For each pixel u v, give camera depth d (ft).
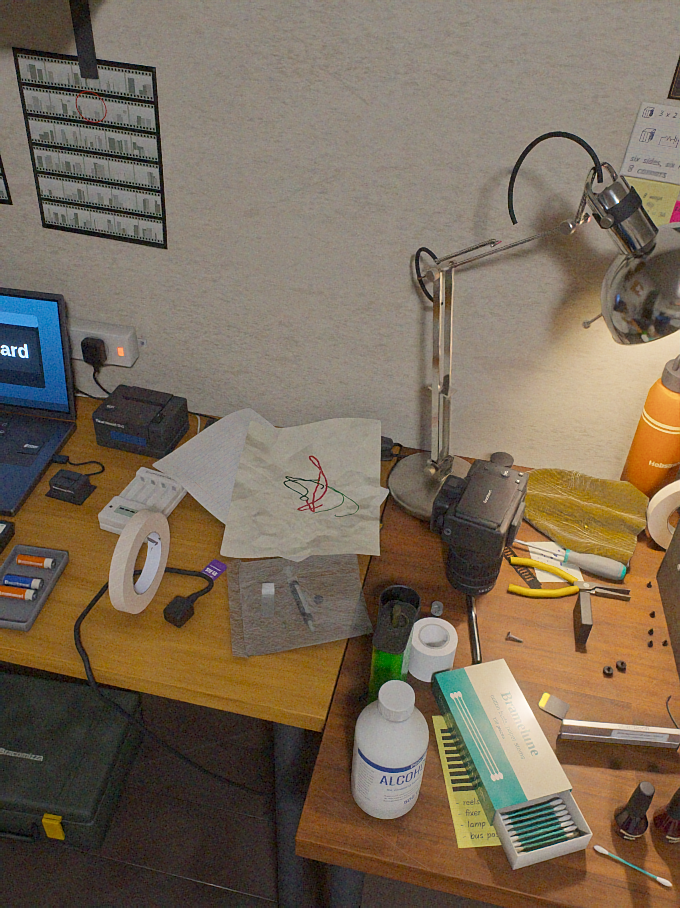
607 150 3.233
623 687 3.176
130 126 3.610
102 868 4.958
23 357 4.156
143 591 3.348
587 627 3.267
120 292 4.172
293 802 3.709
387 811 2.689
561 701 3.109
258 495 3.910
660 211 3.323
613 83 3.083
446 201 3.504
